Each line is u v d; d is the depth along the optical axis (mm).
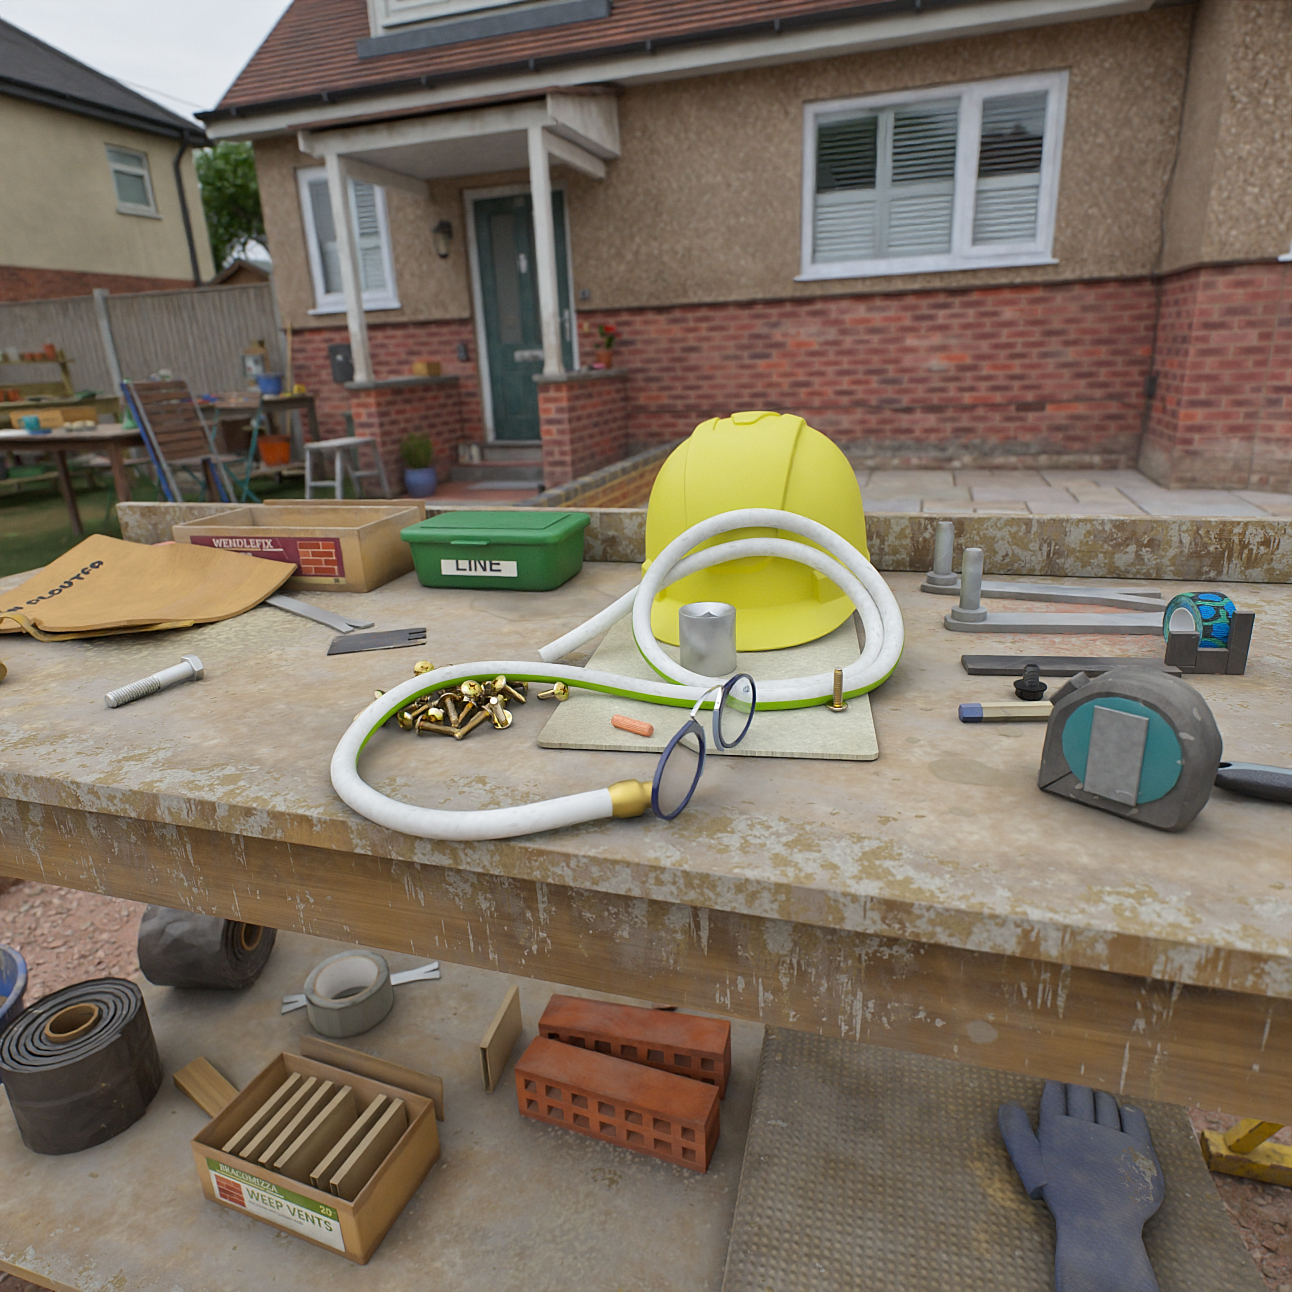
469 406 7784
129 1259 812
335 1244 801
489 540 870
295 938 1257
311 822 470
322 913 534
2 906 1784
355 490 6781
